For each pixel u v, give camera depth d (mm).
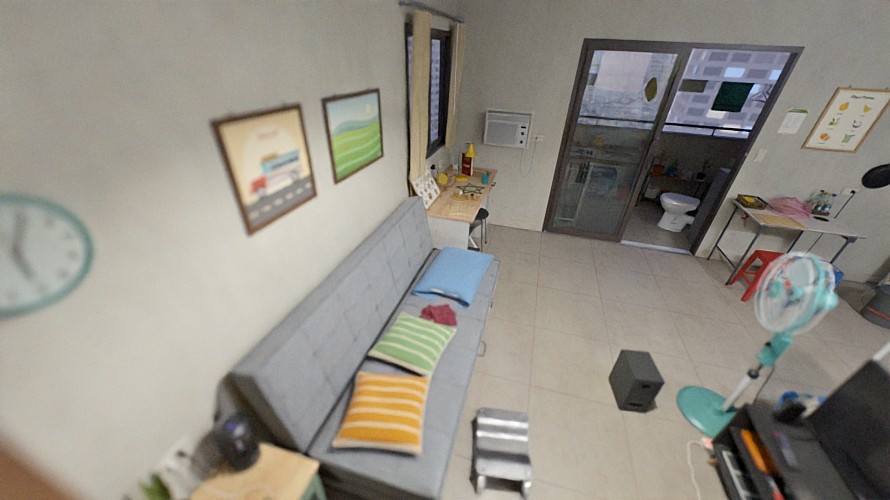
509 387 2264
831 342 2769
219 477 1268
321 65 1512
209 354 1207
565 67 3295
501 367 2405
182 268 1051
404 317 2030
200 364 1178
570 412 2125
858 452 1307
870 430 1280
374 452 1439
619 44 3091
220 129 1073
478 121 3779
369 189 2179
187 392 1147
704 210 3970
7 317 702
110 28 779
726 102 4226
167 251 997
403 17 2210
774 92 3004
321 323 1515
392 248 2176
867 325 2973
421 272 2628
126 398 959
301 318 1452
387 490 1391
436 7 2750
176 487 1172
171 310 1041
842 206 3276
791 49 2802
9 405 728
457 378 1781
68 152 748
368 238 2136
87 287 825
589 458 1888
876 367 1300
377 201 2327
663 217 4490
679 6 2851
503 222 4340
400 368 1824
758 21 2771
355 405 1515
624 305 3066
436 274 2384
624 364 2137
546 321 2838
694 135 4778
